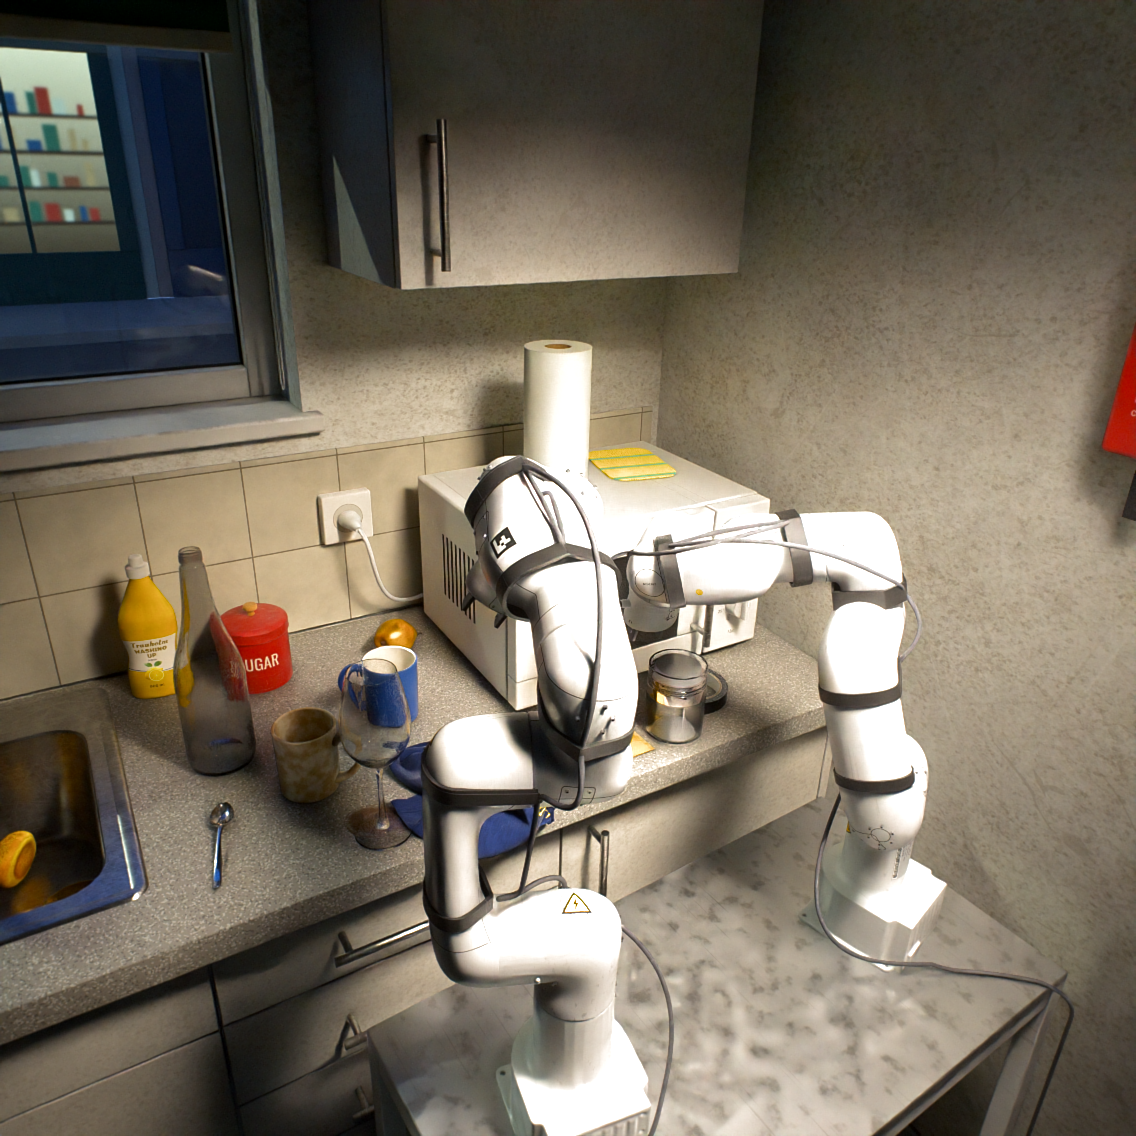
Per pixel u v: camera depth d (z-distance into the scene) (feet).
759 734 4.283
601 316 5.334
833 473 4.602
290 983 3.519
